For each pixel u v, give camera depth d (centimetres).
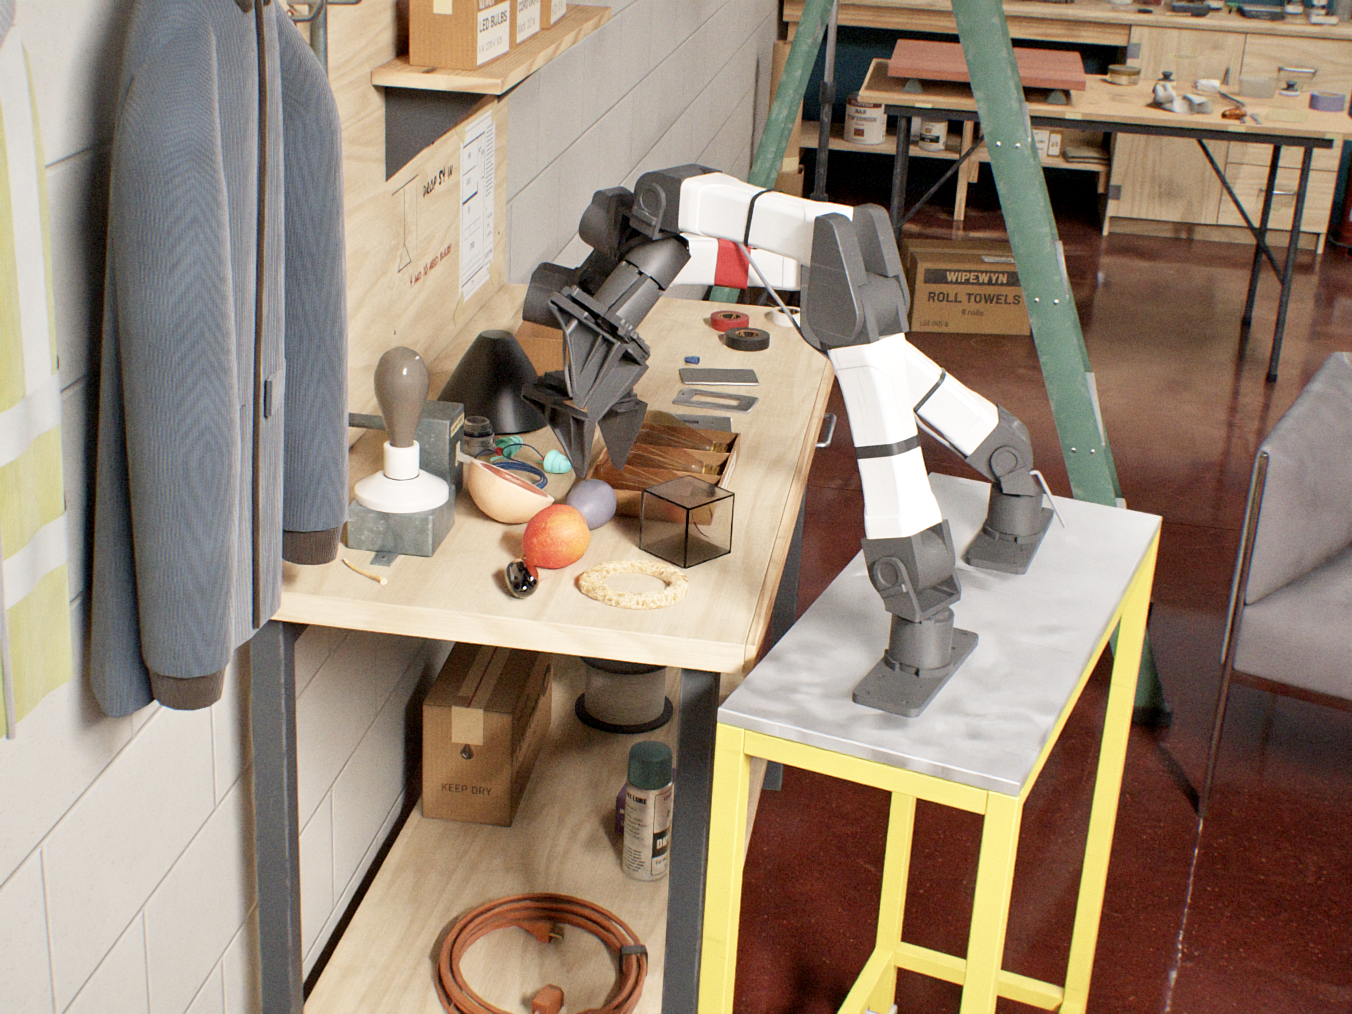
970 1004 184.2
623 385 203.3
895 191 598.0
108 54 173.1
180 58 156.7
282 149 178.8
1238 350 629.0
